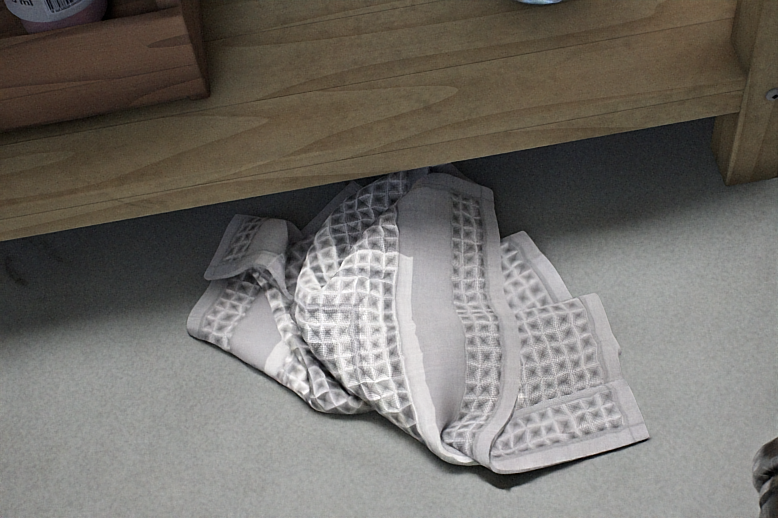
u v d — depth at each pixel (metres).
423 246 0.738
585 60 0.724
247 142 0.711
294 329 0.739
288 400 0.729
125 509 0.699
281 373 0.728
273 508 0.692
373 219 0.759
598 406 0.698
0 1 0.776
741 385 0.709
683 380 0.714
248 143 0.711
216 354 0.751
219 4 0.776
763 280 0.747
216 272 0.774
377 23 0.755
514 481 0.688
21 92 0.691
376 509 0.686
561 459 0.683
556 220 0.784
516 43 0.736
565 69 0.721
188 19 0.689
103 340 0.764
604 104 0.706
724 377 0.713
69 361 0.757
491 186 0.804
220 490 0.701
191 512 0.695
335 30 0.755
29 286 0.791
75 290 0.786
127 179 0.704
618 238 0.773
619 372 0.711
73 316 0.775
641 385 0.715
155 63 0.690
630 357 0.725
